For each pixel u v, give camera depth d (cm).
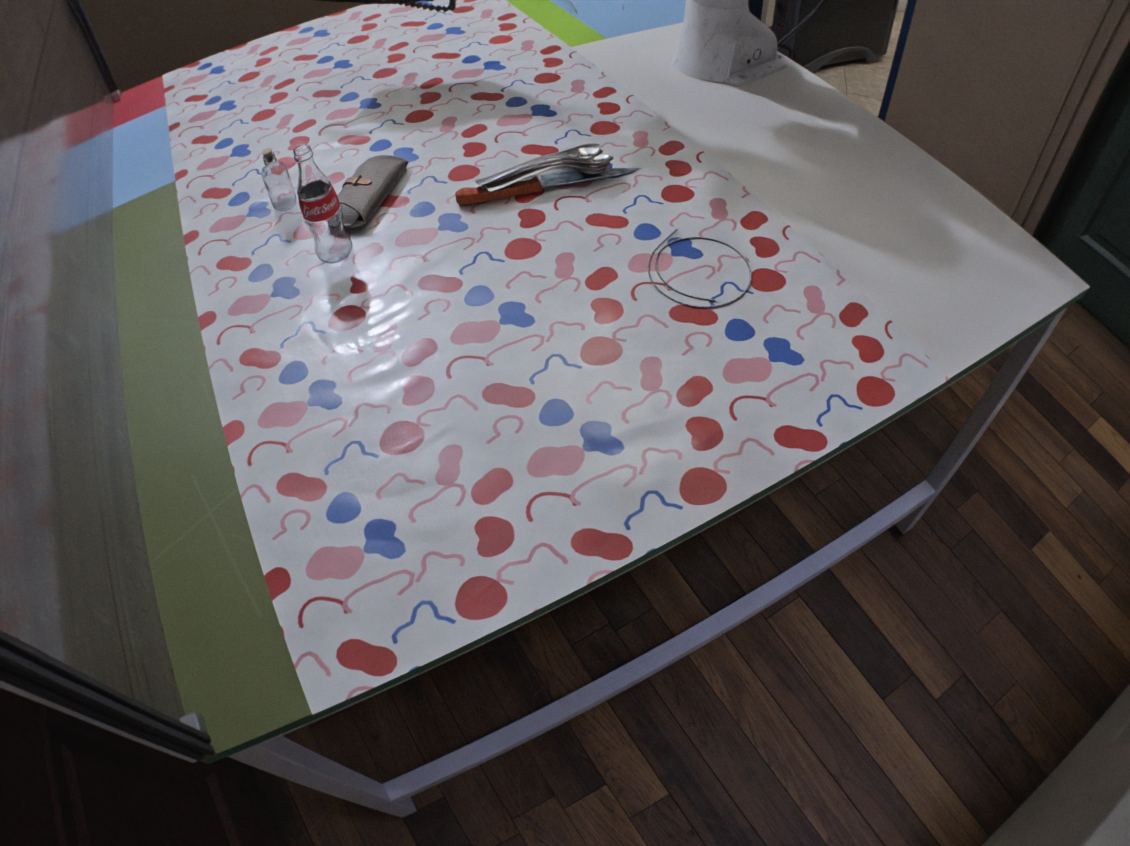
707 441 74.3
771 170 103.2
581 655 138.6
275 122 117.1
